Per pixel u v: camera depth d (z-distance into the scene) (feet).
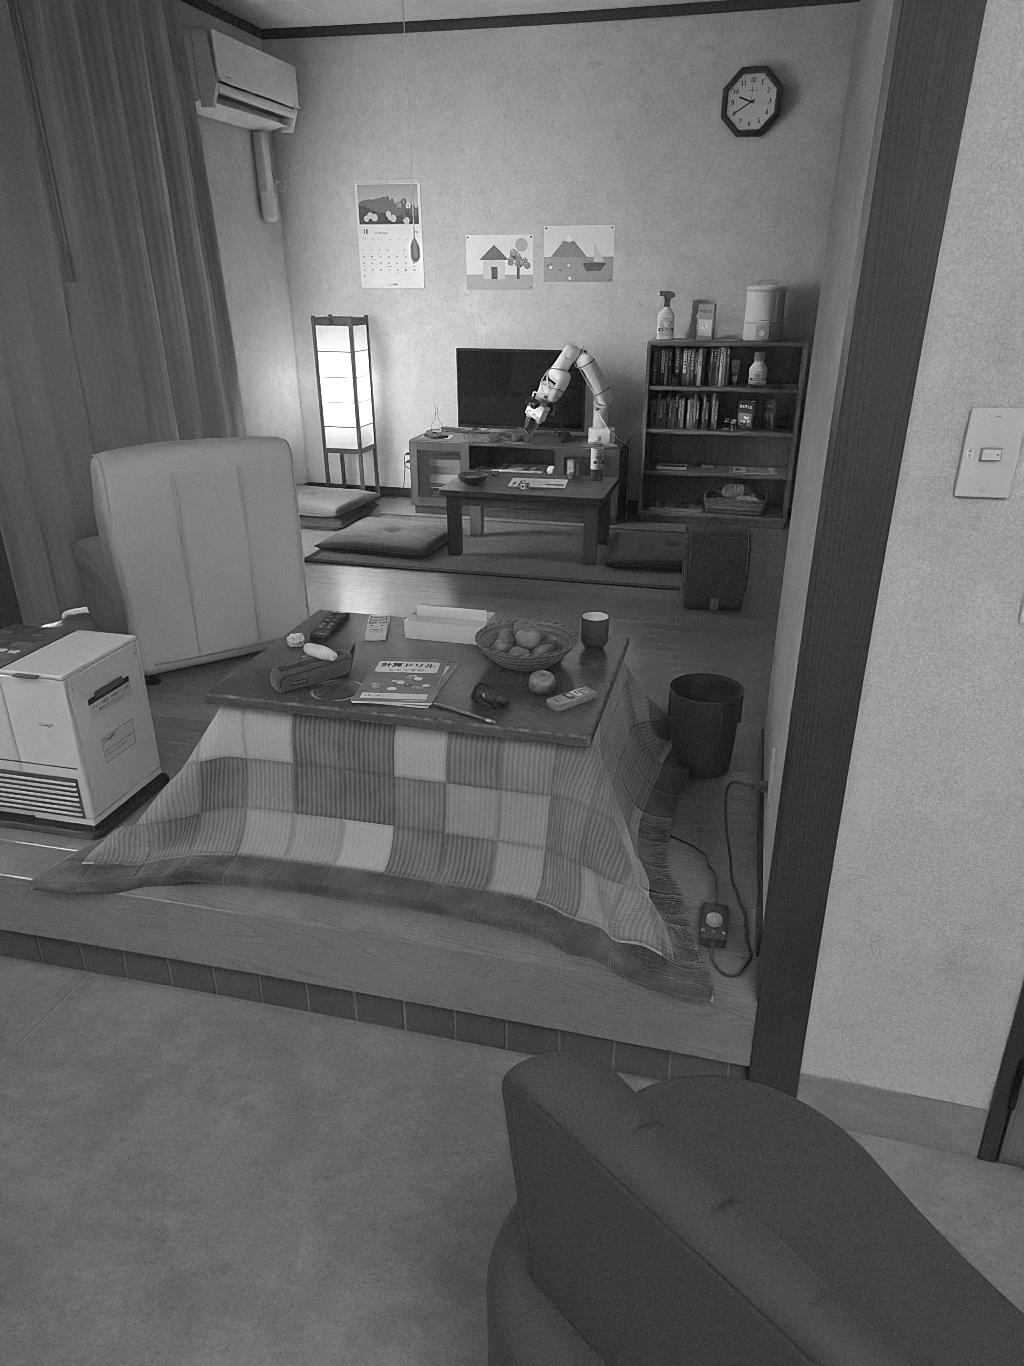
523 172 15.782
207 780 6.998
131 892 6.662
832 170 14.712
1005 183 3.749
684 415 16.271
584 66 14.972
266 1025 6.661
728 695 8.302
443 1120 5.917
